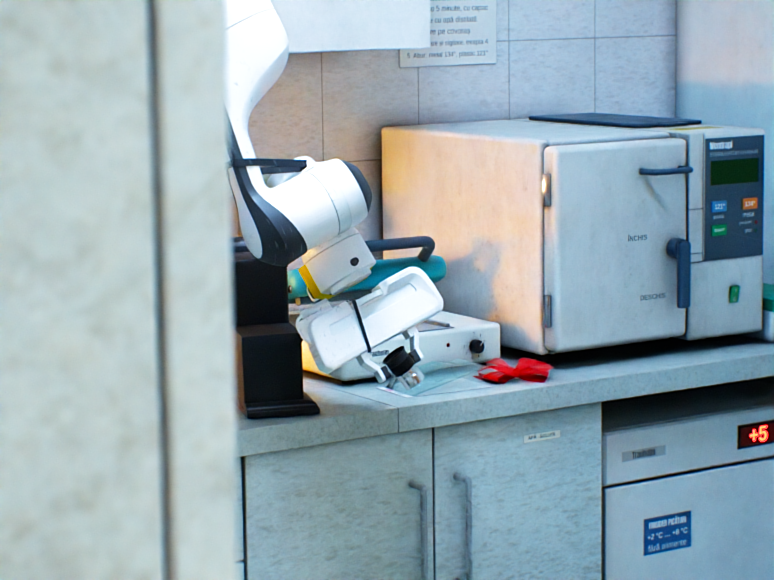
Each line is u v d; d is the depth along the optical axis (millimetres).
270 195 2759
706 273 3437
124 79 451
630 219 3334
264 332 2994
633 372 3277
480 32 3777
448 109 3762
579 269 3289
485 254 3421
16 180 440
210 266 470
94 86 448
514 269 3357
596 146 3284
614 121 3580
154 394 464
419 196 3569
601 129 3504
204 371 472
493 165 3381
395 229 3641
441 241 3525
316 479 2986
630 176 3324
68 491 455
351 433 2995
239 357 2996
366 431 3008
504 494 3174
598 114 3775
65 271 449
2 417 445
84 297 452
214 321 472
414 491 3082
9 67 437
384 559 3066
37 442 450
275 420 2954
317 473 2986
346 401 3082
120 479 461
